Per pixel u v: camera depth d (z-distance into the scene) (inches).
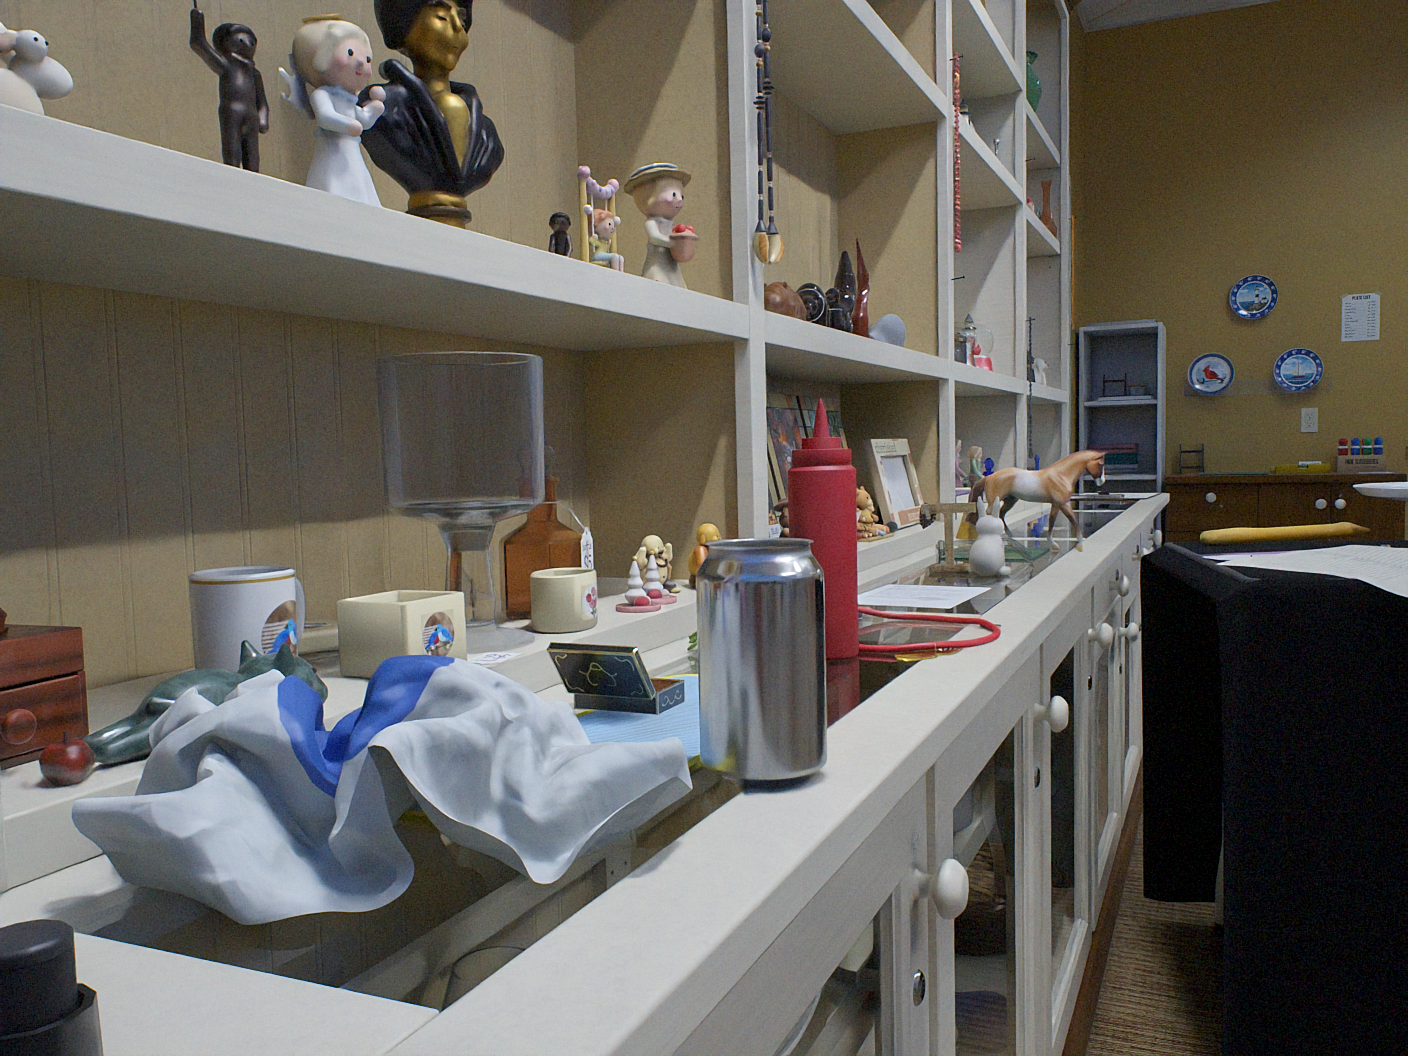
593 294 35.24
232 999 14.57
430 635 28.98
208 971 15.39
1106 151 224.33
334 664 31.23
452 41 32.80
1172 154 219.61
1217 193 216.99
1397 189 205.26
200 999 14.60
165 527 30.69
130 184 20.40
